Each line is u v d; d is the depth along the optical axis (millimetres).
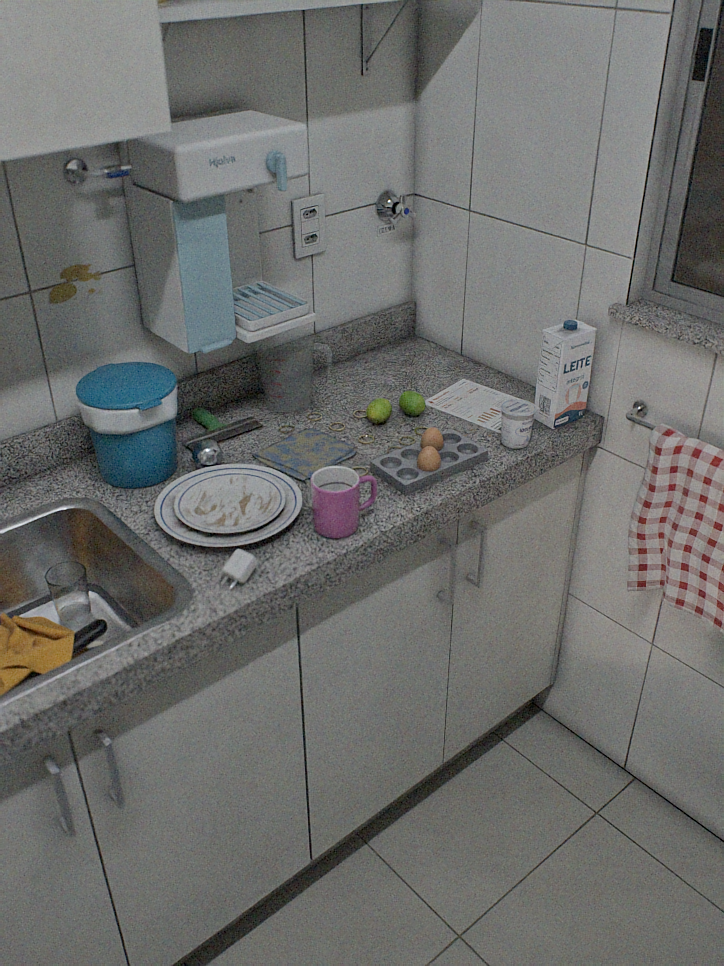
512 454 1726
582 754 2231
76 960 1486
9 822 1266
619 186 1635
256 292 1794
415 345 2147
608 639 2073
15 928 1361
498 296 1955
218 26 1578
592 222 1706
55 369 1641
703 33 1479
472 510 1667
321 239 1909
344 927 1860
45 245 1535
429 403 1900
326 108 1794
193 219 1509
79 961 1492
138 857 1482
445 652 1859
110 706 1269
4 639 1500
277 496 1575
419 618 1743
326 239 1930
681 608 1783
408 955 1810
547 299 1855
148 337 1741
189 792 1500
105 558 1602
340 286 2010
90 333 1657
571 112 1656
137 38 1172
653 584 1847
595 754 2230
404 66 1878
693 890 1923
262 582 1409
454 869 1970
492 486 1679
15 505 1593
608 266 1714
